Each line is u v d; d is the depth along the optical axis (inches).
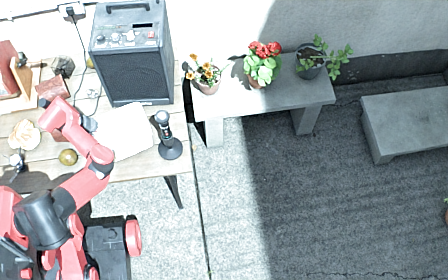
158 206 93.02
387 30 90.76
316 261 88.03
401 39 94.71
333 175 97.30
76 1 65.90
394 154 90.37
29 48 76.27
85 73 74.17
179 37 82.47
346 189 95.81
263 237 90.35
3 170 65.01
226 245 89.37
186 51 86.90
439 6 84.99
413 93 97.24
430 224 91.90
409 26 90.41
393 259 88.16
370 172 97.80
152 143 67.99
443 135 92.12
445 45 99.65
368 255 88.63
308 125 97.72
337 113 105.01
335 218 92.55
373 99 96.07
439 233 90.87
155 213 92.25
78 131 52.37
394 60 102.76
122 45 56.46
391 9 84.12
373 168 98.25
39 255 53.56
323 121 103.91
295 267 87.40
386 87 109.20
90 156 49.49
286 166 98.20
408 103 95.87
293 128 102.78
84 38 77.25
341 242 90.00
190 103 105.64
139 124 66.08
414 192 95.54
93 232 82.30
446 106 95.84
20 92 71.26
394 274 86.61
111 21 58.52
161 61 61.01
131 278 83.48
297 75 88.54
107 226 82.62
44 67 74.70
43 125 52.75
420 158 99.69
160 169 65.96
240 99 85.48
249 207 93.47
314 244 89.77
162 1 60.43
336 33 89.30
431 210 93.48
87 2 67.90
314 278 86.31
